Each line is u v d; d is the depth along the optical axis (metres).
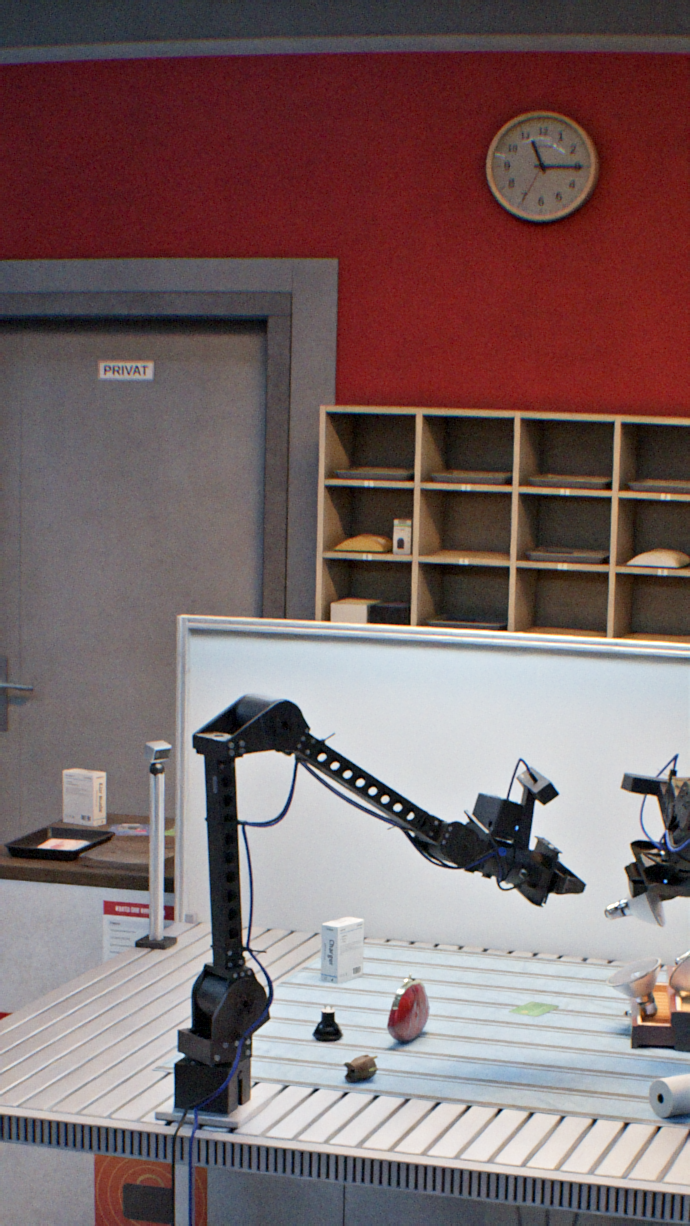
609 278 6.125
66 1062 3.819
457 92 6.110
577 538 6.300
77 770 5.347
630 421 5.951
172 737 6.845
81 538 6.780
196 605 6.735
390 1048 3.939
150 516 6.711
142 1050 3.895
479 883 4.595
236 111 6.275
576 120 6.048
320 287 6.324
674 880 3.802
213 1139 3.483
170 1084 3.720
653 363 6.147
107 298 6.480
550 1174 3.367
